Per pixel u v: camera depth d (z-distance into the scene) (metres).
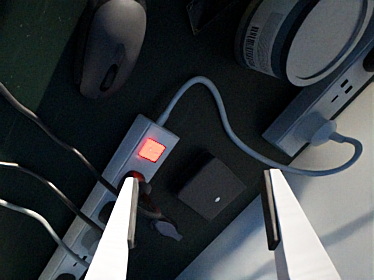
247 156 0.449
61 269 0.463
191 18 0.297
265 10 0.290
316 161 0.476
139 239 0.511
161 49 0.314
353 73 0.364
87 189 0.410
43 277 0.491
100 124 0.351
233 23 0.316
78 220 0.428
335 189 0.450
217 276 0.578
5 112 0.314
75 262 0.461
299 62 0.287
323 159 0.469
